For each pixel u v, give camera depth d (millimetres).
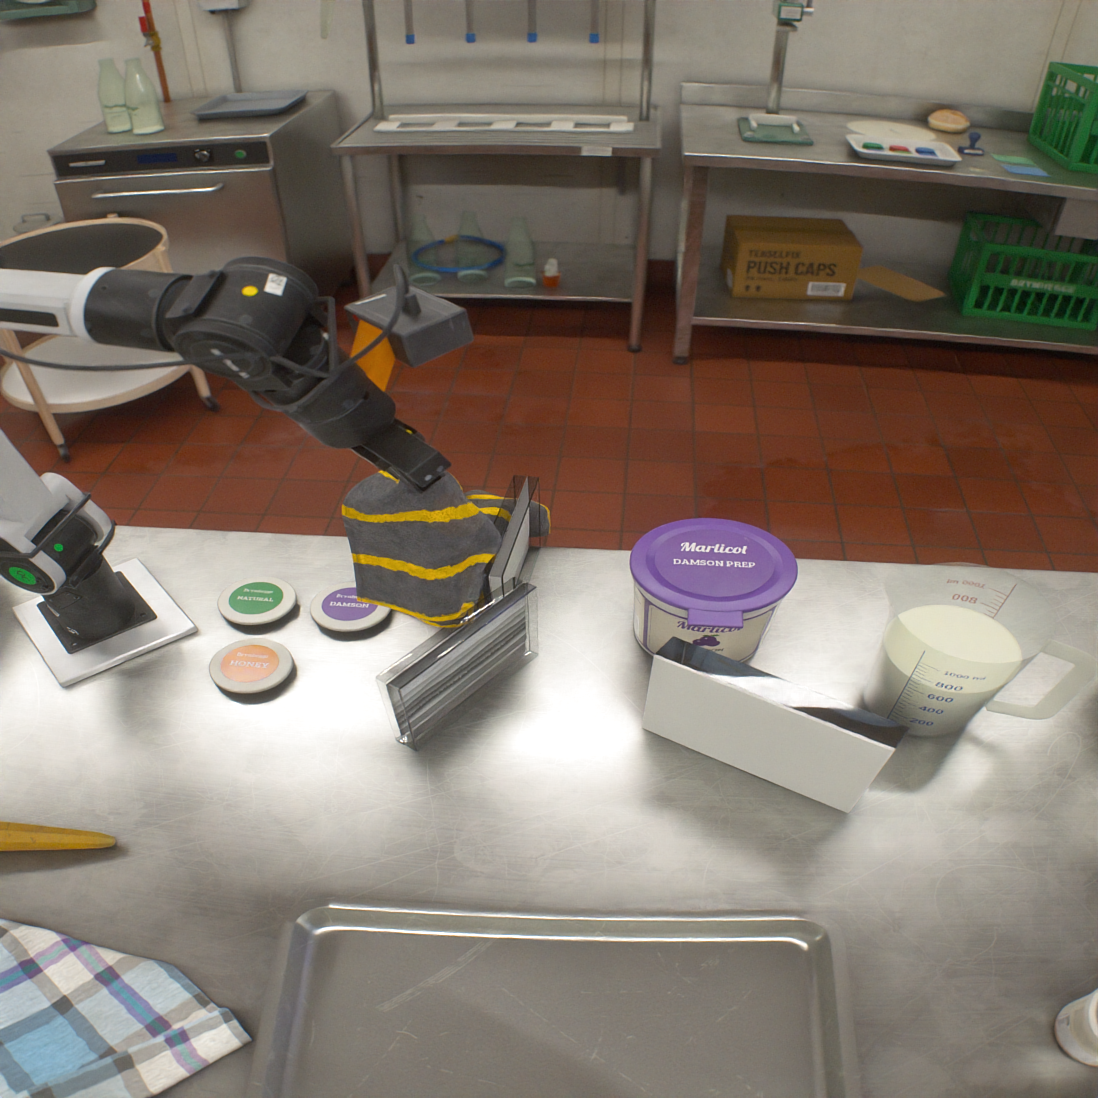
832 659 832
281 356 525
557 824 703
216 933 621
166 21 2451
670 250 3074
